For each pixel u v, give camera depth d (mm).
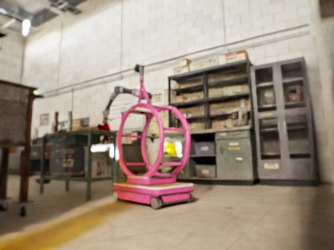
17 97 2027
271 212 2002
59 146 6369
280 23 4512
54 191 3646
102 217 1949
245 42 4822
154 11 6149
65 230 1587
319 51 3234
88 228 1633
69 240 1385
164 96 5662
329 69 4012
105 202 2647
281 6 4538
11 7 7023
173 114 5446
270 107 3979
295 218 1780
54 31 8443
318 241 1278
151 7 6218
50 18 8742
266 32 4629
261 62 4613
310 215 1853
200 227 1620
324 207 2121
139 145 5530
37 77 8640
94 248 1256
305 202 2384
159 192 2224
